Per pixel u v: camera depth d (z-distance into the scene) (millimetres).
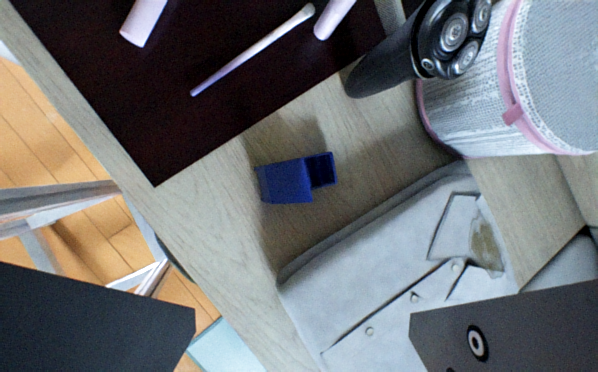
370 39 318
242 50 282
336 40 308
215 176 282
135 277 864
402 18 324
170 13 263
